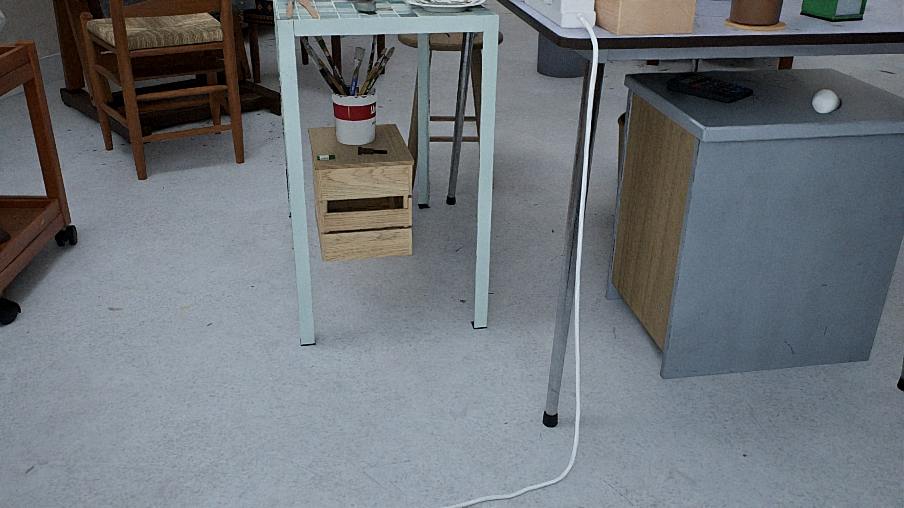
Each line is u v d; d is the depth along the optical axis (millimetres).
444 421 1598
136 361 1764
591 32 1230
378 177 2130
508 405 1647
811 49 1398
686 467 1490
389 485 1435
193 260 2195
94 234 2330
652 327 1783
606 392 1692
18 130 3151
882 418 1630
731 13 1329
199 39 2635
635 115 1802
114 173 2760
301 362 1771
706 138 1485
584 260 2235
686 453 1525
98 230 2354
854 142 1565
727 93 1628
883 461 1514
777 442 1558
